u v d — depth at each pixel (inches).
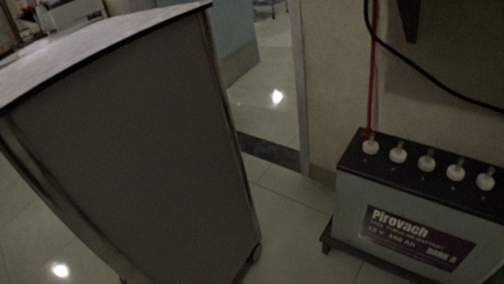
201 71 19.37
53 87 10.68
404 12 16.66
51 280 37.79
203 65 19.39
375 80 30.40
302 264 36.01
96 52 11.64
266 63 96.50
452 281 24.60
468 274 22.51
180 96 18.17
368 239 29.48
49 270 39.46
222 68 79.68
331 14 28.74
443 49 23.26
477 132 25.44
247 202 30.41
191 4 18.43
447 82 24.88
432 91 26.57
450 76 24.31
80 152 12.66
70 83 11.38
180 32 16.67
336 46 30.92
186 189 20.94
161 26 14.59
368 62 29.60
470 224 19.40
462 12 20.04
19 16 88.02
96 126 13.20
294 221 42.11
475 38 20.55
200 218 23.41
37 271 39.36
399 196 23.00
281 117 66.42
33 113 10.11
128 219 16.38
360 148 26.95
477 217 18.59
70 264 40.31
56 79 10.26
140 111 15.56
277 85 80.75
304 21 31.40
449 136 28.08
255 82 84.81
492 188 19.55
